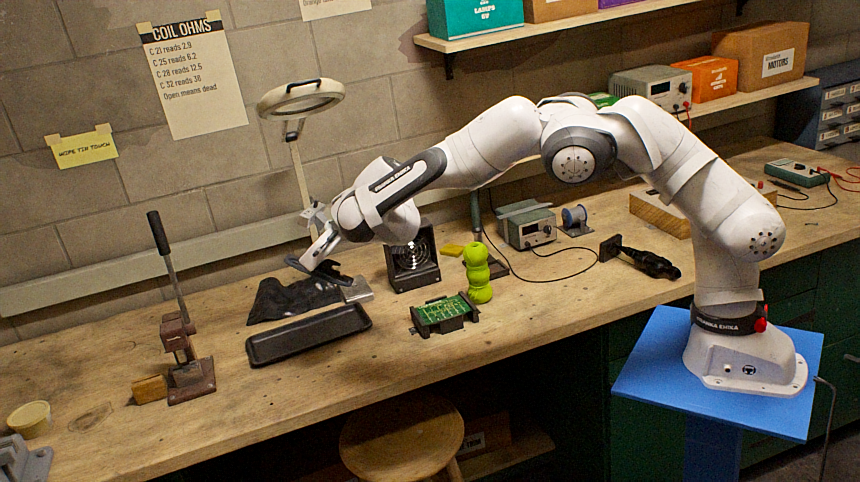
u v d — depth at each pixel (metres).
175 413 1.458
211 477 1.697
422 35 1.888
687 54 2.255
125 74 1.696
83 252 1.830
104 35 1.647
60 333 1.871
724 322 1.209
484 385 2.293
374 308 1.746
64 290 1.812
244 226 1.942
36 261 1.797
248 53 1.777
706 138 2.423
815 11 2.370
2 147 1.665
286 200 1.970
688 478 1.430
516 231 1.886
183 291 1.970
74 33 1.623
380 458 1.633
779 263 1.726
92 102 1.695
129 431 1.423
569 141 1.034
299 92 1.248
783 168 2.099
